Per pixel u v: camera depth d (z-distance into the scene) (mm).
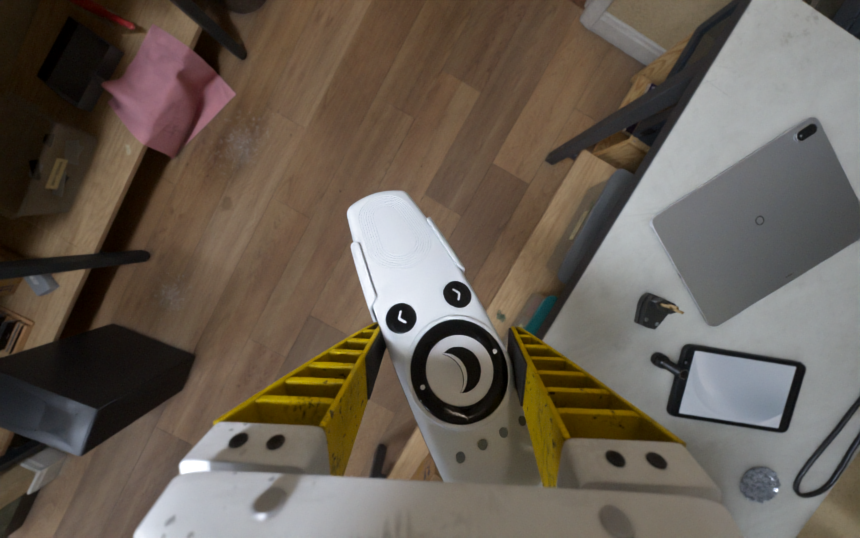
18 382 979
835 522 517
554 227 1173
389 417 1462
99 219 1150
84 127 1115
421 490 63
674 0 1035
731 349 506
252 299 1392
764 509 537
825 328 505
